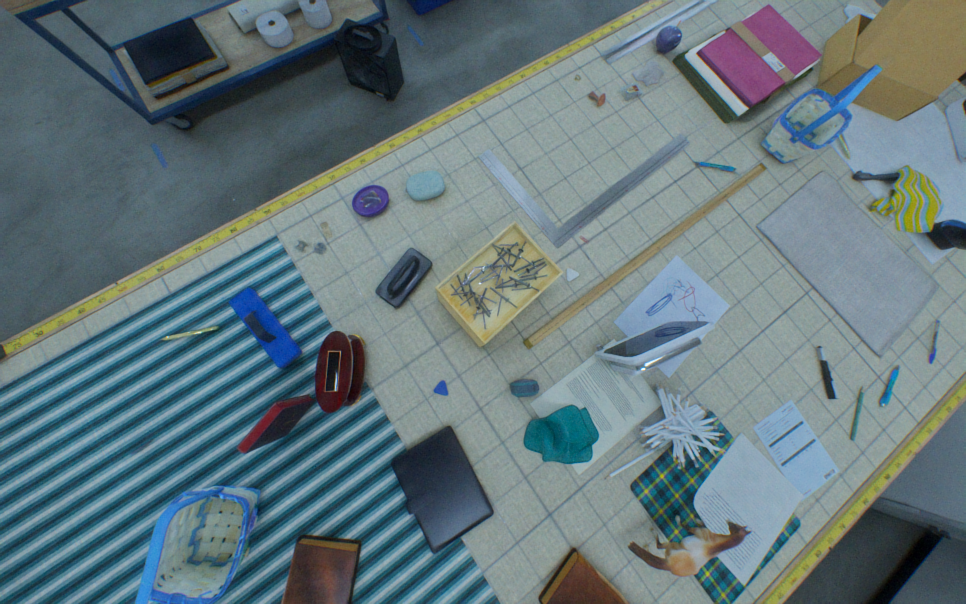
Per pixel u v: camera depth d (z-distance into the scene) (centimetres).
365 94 203.2
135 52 167.4
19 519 70.4
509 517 77.7
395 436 79.6
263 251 86.9
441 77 210.1
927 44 97.7
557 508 78.9
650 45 112.4
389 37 177.3
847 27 111.4
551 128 102.1
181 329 81.1
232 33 185.3
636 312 91.1
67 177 177.8
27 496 71.4
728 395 88.1
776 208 101.6
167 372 78.8
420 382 82.8
